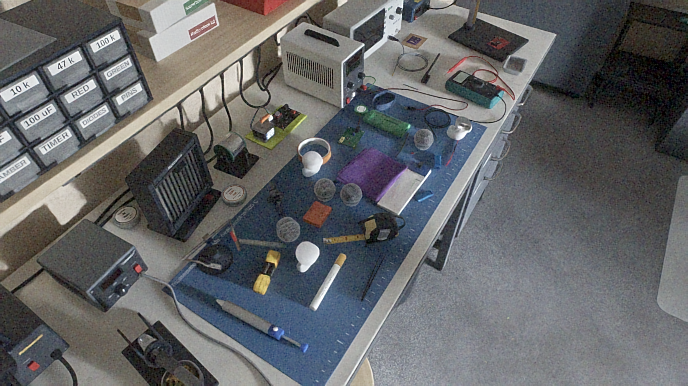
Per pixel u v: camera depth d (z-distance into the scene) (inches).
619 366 66.50
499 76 54.08
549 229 82.85
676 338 69.37
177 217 37.44
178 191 36.81
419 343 68.59
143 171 33.50
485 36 58.84
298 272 36.15
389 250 37.58
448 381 64.94
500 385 64.62
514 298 73.64
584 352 67.84
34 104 21.51
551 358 67.22
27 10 23.96
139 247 37.71
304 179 42.78
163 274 36.04
